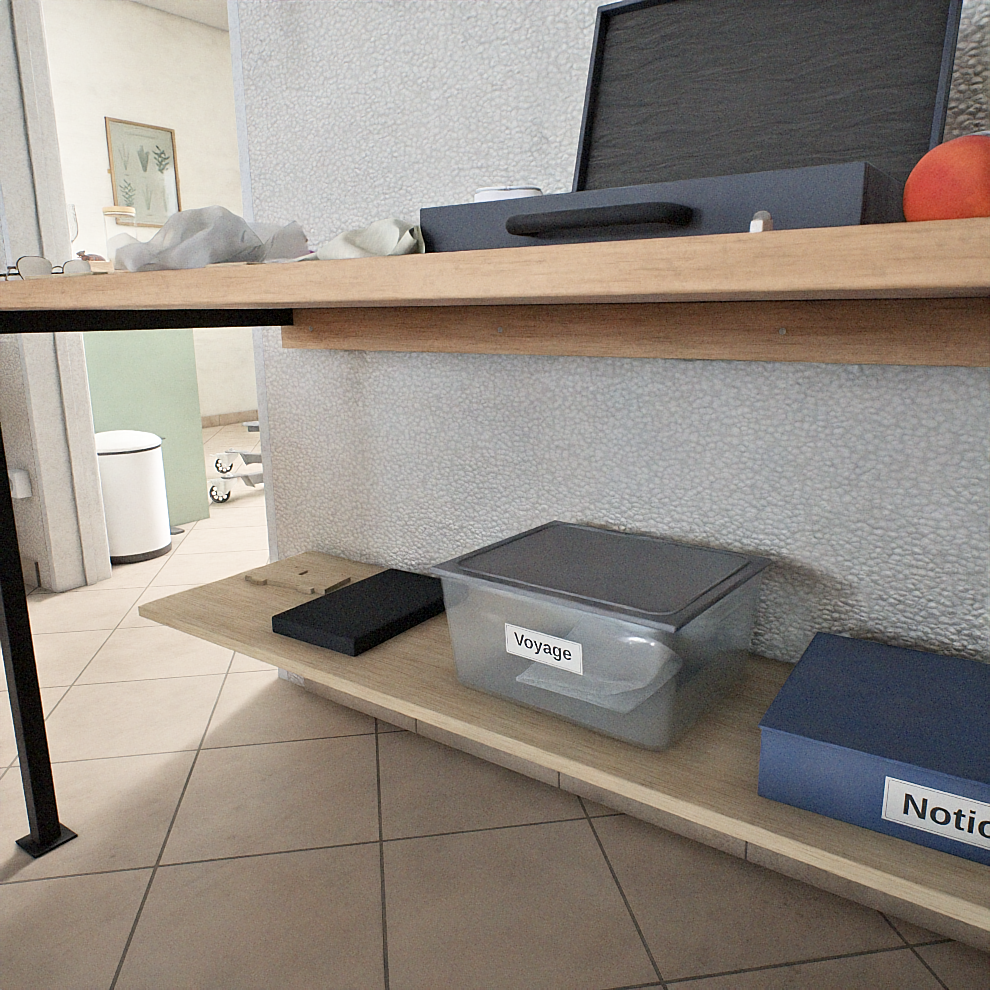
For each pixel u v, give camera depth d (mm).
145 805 1253
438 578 1295
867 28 649
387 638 1114
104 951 967
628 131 765
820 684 808
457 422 1279
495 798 1260
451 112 1178
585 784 1252
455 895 1052
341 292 549
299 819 1214
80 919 1018
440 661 1048
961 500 885
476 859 1121
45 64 2028
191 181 5080
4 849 1153
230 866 1112
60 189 2093
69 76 4417
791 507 995
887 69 638
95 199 4610
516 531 1251
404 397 1335
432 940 977
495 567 945
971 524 884
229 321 1306
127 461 2412
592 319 1072
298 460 1521
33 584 2269
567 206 539
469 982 916
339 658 1060
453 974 927
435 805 1244
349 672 1019
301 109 1350
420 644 1102
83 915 1025
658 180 744
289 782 1309
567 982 914
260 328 1515
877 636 964
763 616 1043
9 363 2128
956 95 820
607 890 1058
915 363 859
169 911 1030
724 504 1045
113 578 2330
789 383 969
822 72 666
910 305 851
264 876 1092
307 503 1529
